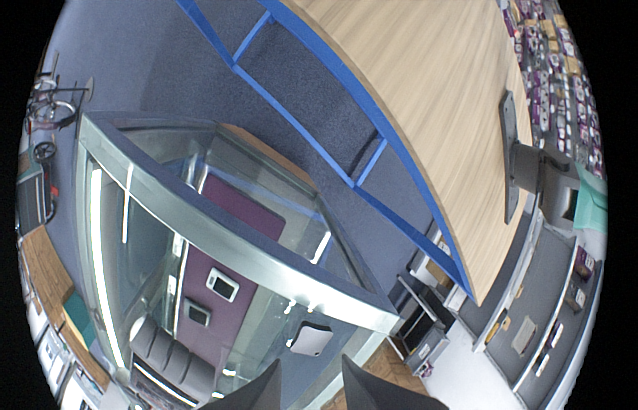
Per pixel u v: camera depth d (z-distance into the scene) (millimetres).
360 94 153
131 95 729
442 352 1144
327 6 100
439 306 1383
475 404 623
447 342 1080
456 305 1085
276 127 1017
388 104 128
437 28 112
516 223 237
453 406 785
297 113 1015
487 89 137
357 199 1227
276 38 867
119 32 510
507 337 629
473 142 152
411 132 137
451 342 1109
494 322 628
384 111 139
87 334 787
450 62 123
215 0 706
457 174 158
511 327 628
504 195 194
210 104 904
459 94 134
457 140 147
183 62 785
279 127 1020
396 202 1290
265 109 977
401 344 1571
